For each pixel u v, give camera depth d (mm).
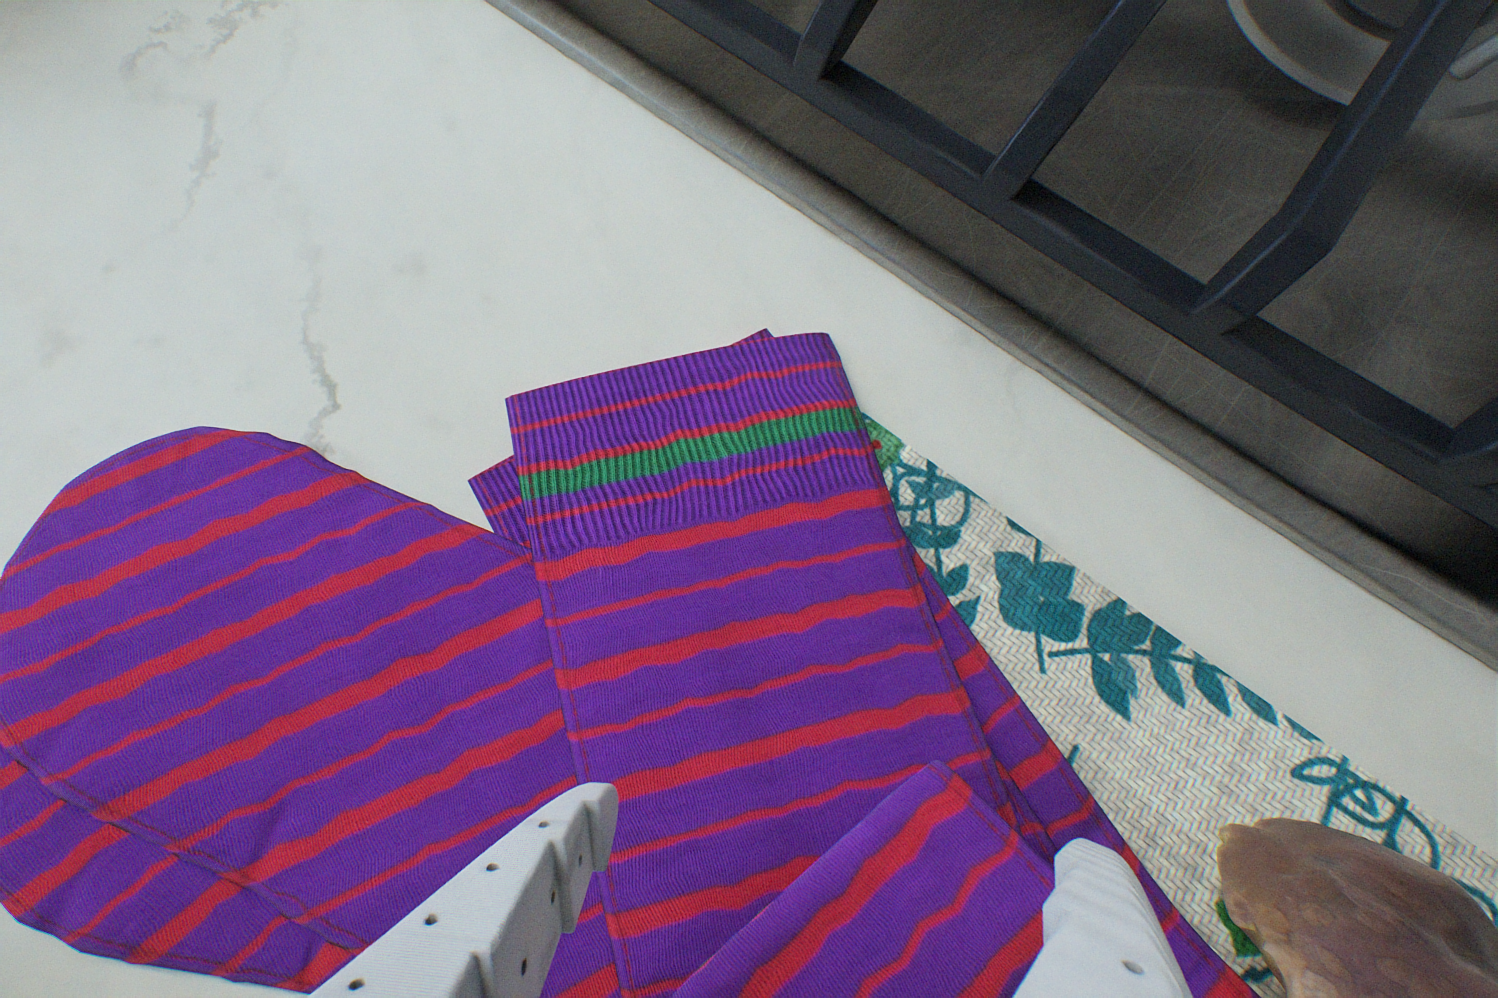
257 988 149
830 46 178
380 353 194
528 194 210
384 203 208
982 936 136
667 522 175
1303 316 196
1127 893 83
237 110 217
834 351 195
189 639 166
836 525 176
